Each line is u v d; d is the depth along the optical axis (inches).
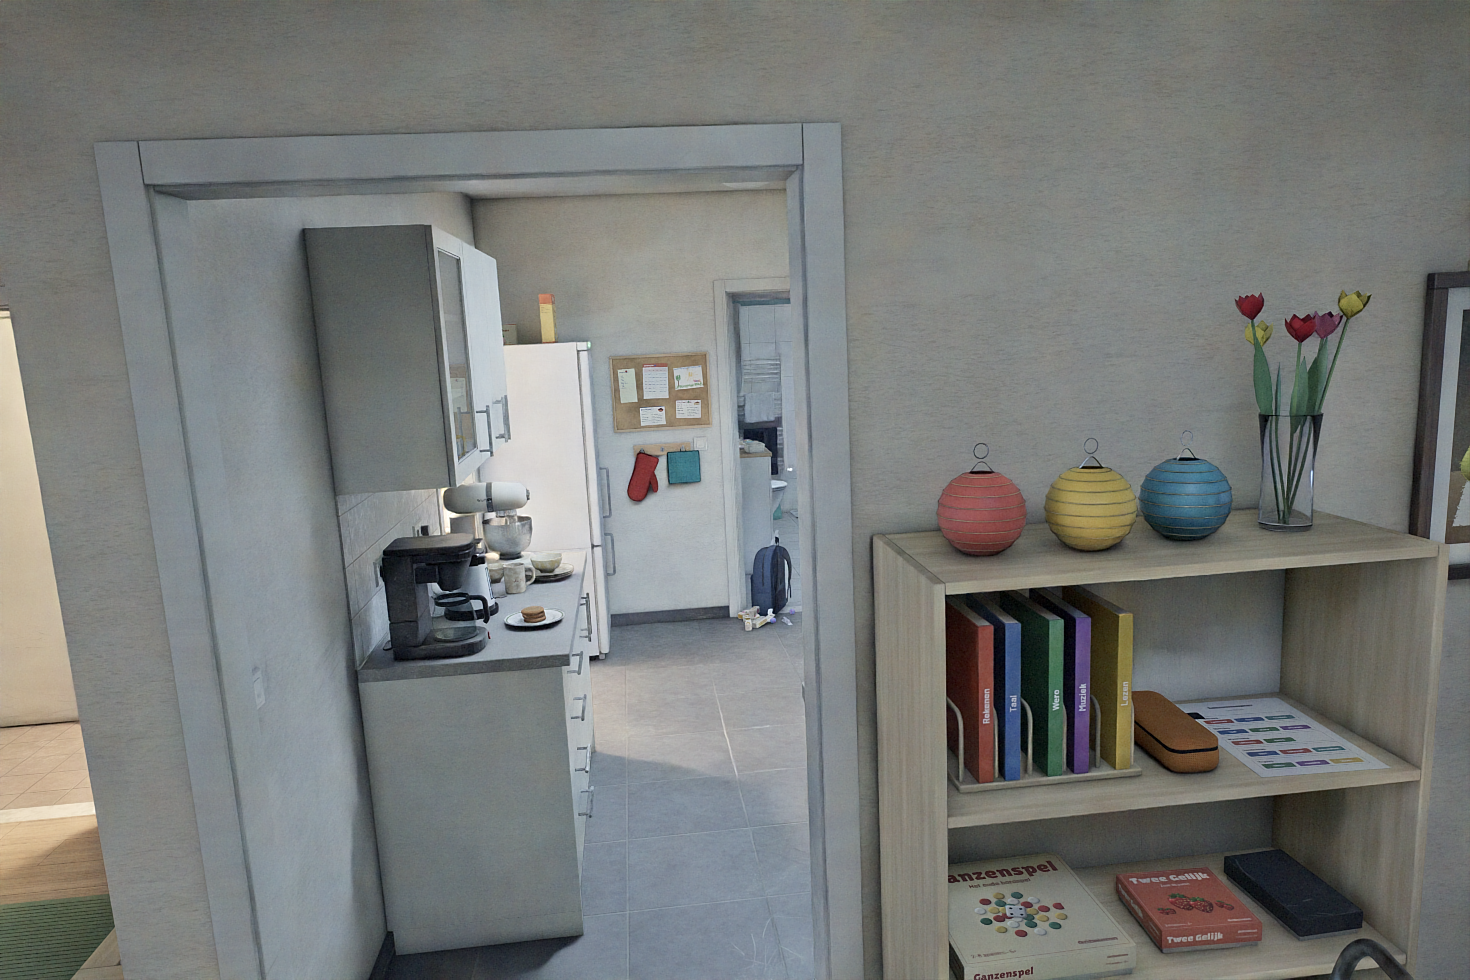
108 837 66.08
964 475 60.20
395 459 107.10
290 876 87.07
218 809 66.13
